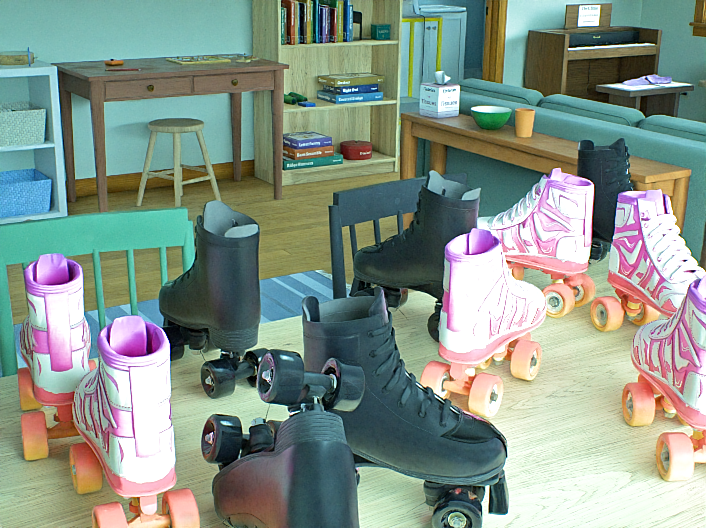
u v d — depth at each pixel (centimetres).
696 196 325.5
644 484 130.5
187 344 166.3
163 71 511.1
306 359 116.1
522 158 361.1
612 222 204.3
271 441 117.5
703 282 129.1
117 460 108.7
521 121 368.0
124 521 110.9
